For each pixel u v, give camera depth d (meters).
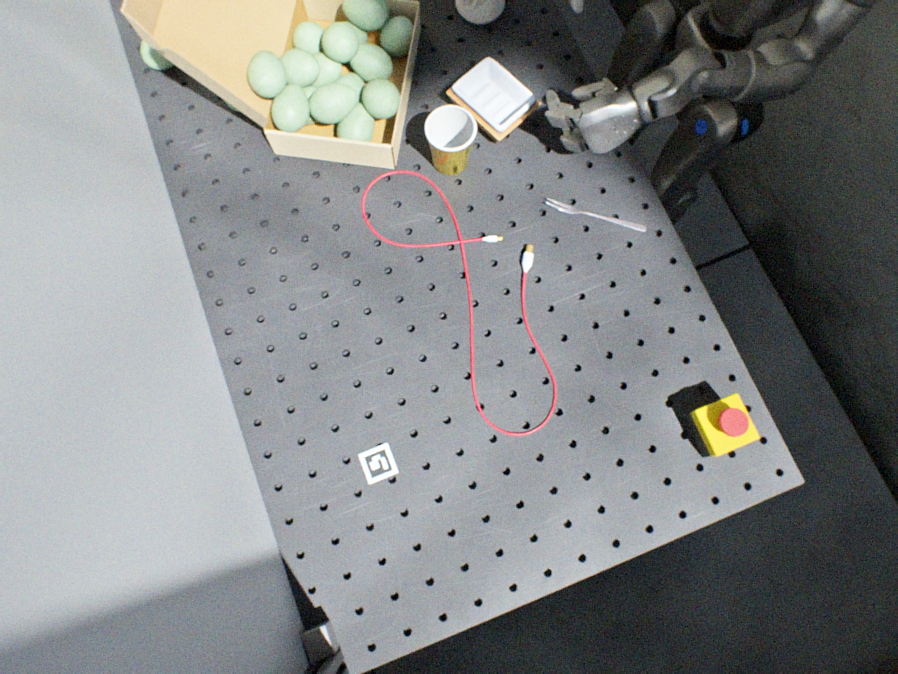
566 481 0.925
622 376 0.961
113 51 1.029
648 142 1.910
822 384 1.730
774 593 1.603
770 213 1.701
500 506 0.917
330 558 0.902
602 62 1.978
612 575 1.616
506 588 0.890
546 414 0.949
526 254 0.994
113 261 0.694
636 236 1.015
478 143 1.059
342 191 1.038
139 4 0.802
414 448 0.938
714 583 1.610
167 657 0.495
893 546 1.628
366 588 0.892
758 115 1.154
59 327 0.522
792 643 1.574
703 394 0.954
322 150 1.021
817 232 1.560
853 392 1.659
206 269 1.008
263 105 0.987
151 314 0.751
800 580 1.610
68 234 0.605
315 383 0.962
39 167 0.597
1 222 0.493
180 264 0.956
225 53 0.931
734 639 1.578
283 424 0.948
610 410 0.949
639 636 1.581
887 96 1.236
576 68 1.091
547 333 0.978
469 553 0.902
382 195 1.036
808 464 1.679
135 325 0.688
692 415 0.909
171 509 0.604
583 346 0.973
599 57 1.983
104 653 0.418
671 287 0.995
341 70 1.038
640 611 1.595
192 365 0.833
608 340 0.975
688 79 0.861
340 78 1.026
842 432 1.698
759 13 0.953
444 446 0.938
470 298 0.989
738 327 1.770
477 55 1.098
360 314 0.988
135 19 0.798
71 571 0.417
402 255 1.011
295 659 0.793
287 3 1.030
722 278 1.805
